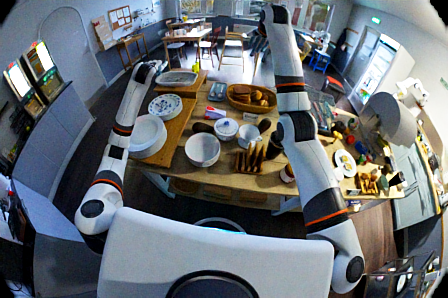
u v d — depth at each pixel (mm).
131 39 2274
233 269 109
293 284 95
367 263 793
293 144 296
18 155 472
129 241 115
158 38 3665
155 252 113
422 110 734
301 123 289
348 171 648
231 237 131
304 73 2969
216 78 2493
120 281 87
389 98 522
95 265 727
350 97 2435
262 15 254
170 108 716
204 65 2814
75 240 596
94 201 182
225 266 110
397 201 1023
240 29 3741
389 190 564
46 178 944
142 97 410
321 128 795
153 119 631
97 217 158
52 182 1050
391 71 1113
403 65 851
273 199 1107
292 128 293
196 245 121
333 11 2276
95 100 2185
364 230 1051
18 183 422
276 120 840
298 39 3140
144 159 594
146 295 83
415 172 763
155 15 2970
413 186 759
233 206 1300
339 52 3256
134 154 546
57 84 1023
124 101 380
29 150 657
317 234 188
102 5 1219
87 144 1611
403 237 780
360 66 2466
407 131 445
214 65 2820
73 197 1158
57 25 601
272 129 797
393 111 499
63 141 1250
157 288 91
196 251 118
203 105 887
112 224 124
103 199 207
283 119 313
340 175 534
